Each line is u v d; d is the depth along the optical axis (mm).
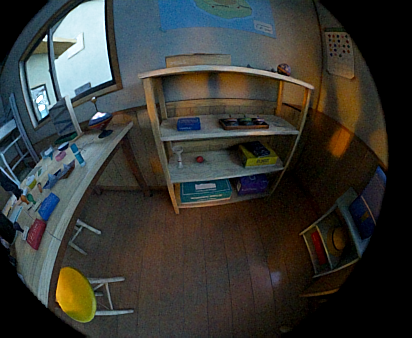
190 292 449
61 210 216
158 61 559
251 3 261
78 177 336
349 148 319
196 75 615
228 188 860
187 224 891
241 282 449
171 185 744
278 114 698
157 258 667
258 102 678
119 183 1168
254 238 696
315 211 658
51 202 212
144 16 367
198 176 729
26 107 506
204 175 731
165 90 668
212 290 445
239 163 781
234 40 464
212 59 377
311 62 408
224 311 294
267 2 214
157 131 528
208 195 856
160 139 553
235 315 247
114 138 563
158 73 374
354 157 267
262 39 424
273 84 601
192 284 498
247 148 771
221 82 634
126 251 696
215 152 910
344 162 376
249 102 684
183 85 652
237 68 355
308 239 472
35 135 751
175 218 944
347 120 306
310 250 392
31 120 621
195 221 906
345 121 329
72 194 270
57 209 216
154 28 428
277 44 418
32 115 625
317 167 708
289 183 1028
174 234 827
